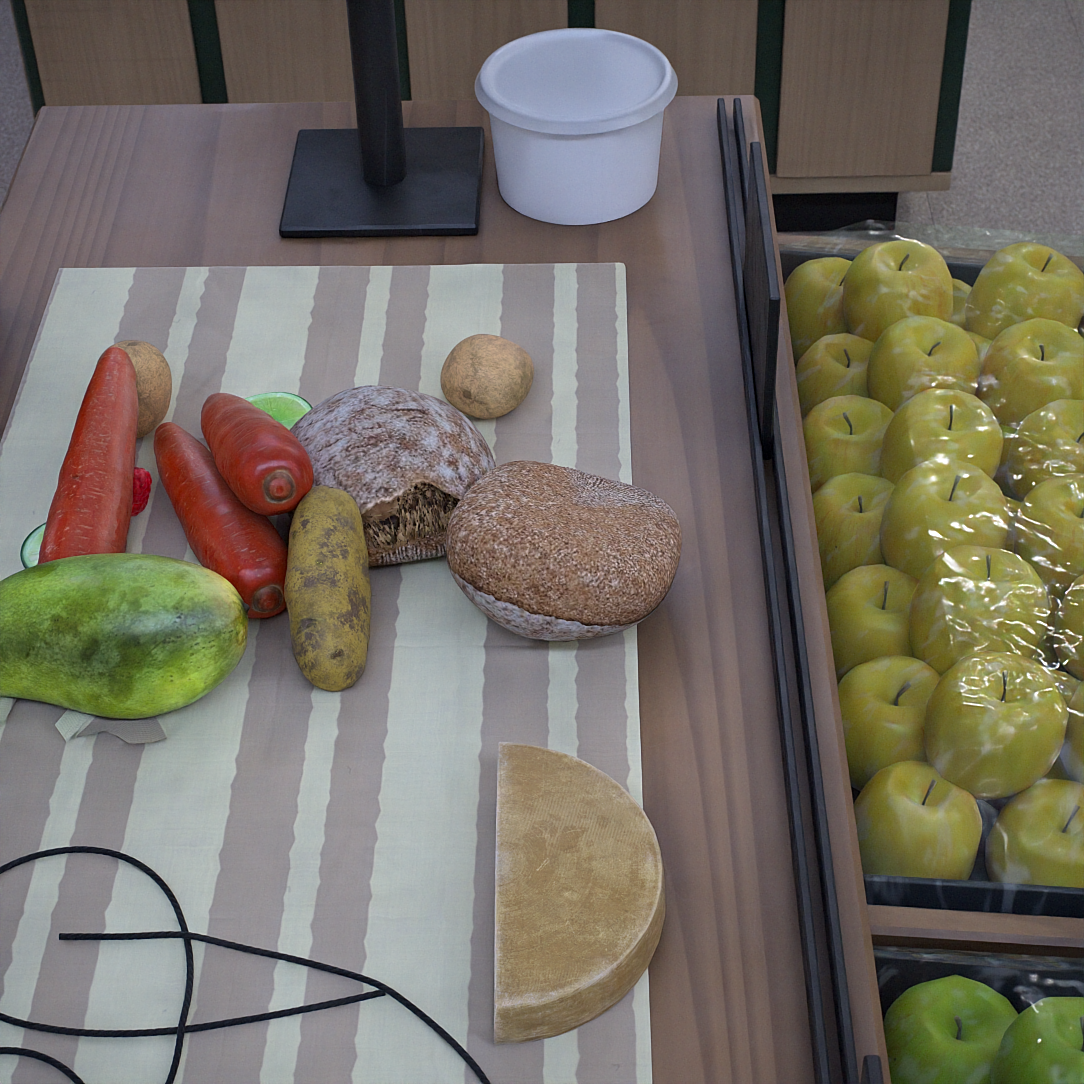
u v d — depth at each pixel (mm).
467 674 984
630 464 1101
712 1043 825
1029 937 997
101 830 917
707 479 1091
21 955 866
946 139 2852
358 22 1236
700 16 2731
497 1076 815
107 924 876
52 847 910
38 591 951
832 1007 837
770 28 2750
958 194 3087
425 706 969
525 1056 822
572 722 959
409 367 1172
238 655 952
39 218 1302
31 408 1152
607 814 877
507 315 1208
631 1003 840
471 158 1328
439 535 1027
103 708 950
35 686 955
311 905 880
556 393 1150
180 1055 822
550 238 1270
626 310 1208
